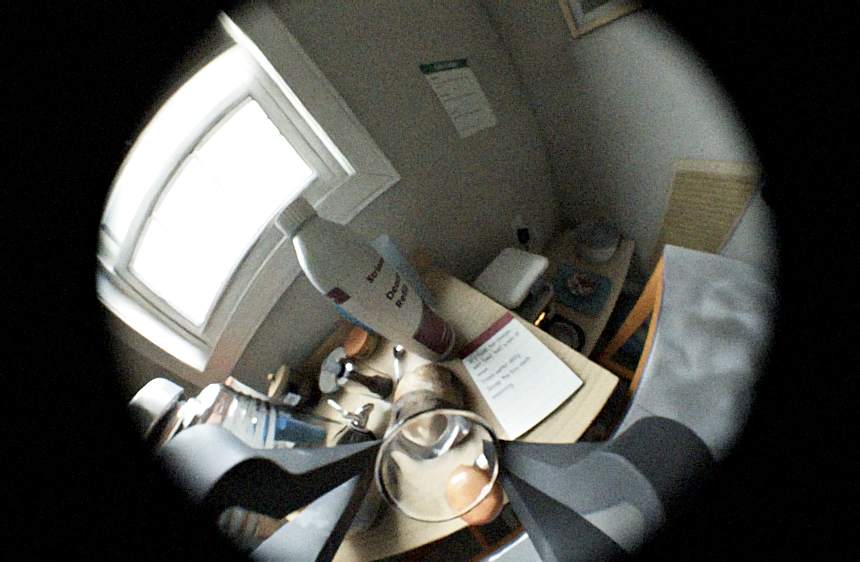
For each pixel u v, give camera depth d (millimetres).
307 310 357
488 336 223
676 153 181
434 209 443
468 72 310
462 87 327
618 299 710
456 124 372
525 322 213
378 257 164
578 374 130
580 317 492
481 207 518
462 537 280
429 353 220
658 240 382
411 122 321
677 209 260
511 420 132
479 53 289
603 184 484
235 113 150
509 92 396
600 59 167
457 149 406
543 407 124
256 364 302
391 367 285
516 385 157
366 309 153
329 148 288
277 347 331
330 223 131
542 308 454
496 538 239
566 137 469
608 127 313
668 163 220
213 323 249
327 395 312
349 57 181
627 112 229
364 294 146
